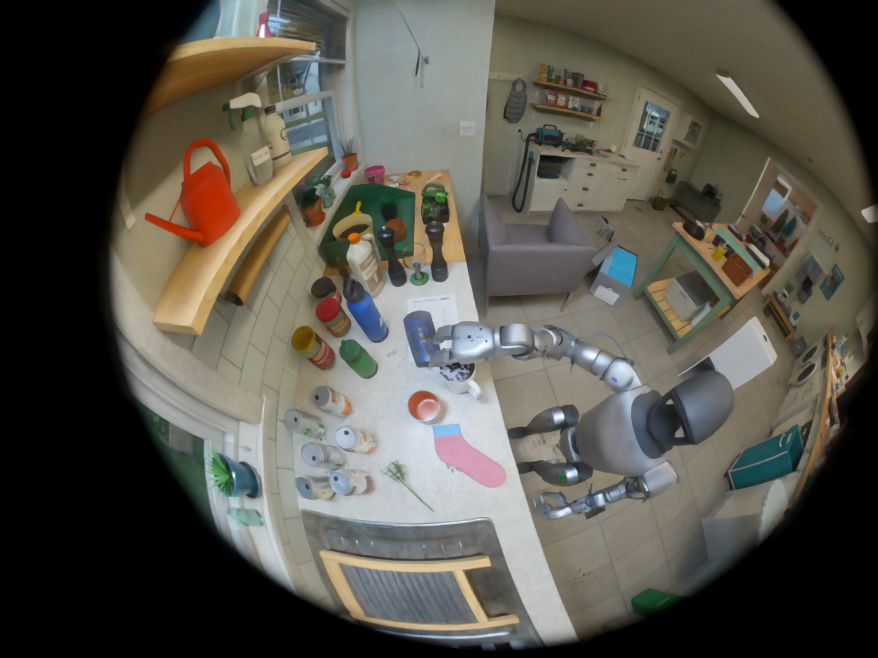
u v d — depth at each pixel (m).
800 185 1.177
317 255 0.761
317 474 0.305
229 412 0.181
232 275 0.297
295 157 0.437
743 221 2.234
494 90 2.152
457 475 0.396
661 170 3.434
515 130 2.564
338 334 0.599
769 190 1.844
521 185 2.939
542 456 1.065
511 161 2.864
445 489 0.364
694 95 2.306
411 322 0.667
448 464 0.413
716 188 2.810
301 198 0.651
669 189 3.825
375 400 0.506
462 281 0.849
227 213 0.195
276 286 0.479
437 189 1.331
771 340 1.558
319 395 0.386
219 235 0.186
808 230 1.168
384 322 0.641
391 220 0.957
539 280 1.500
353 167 1.201
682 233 1.395
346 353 0.466
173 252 0.117
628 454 0.303
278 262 0.499
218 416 0.164
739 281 0.954
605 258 2.043
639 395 0.369
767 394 1.034
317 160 0.440
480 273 2.131
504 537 0.274
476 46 1.040
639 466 0.273
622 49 1.794
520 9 1.283
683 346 1.639
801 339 1.178
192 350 0.135
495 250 1.292
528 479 0.955
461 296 0.799
